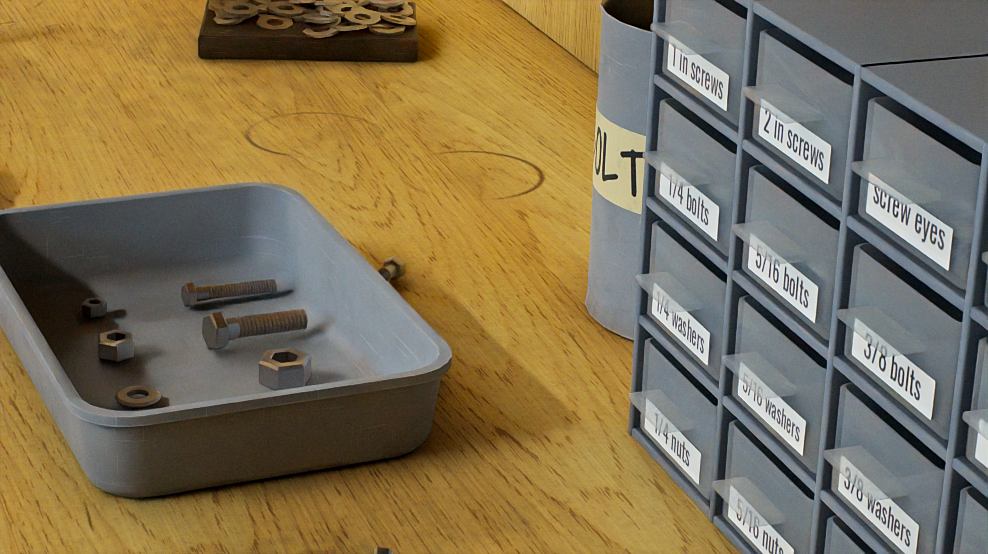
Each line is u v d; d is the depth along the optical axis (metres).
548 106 1.321
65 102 1.299
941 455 0.711
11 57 1.371
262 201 1.076
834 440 0.782
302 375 0.958
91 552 0.840
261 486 0.890
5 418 0.936
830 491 0.787
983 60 0.744
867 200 0.738
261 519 0.866
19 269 1.042
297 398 0.875
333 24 1.393
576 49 1.400
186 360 0.988
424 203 1.173
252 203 1.076
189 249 1.071
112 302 1.041
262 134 1.261
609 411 0.961
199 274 1.072
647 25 1.052
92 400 0.949
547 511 0.879
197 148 1.237
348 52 1.382
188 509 0.871
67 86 1.325
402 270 1.078
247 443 0.879
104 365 0.980
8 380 0.968
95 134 1.252
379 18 1.401
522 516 0.875
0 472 0.894
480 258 1.109
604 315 1.035
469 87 1.348
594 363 1.003
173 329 1.017
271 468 0.889
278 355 0.967
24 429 0.928
